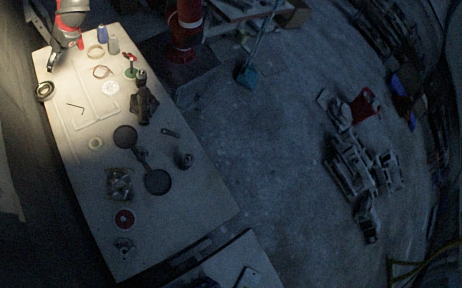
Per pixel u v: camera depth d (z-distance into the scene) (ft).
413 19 6.598
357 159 4.618
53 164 2.519
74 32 2.078
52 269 1.134
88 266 1.836
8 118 1.604
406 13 7.298
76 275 1.436
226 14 4.311
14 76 2.224
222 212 2.507
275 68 7.176
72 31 2.068
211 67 4.304
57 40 2.085
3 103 1.600
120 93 3.178
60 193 2.240
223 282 2.119
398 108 7.092
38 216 1.378
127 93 3.185
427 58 6.441
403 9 7.478
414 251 3.336
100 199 2.495
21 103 2.158
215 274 2.164
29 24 5.266
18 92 2.183
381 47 8.866
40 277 0.944
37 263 1.006
